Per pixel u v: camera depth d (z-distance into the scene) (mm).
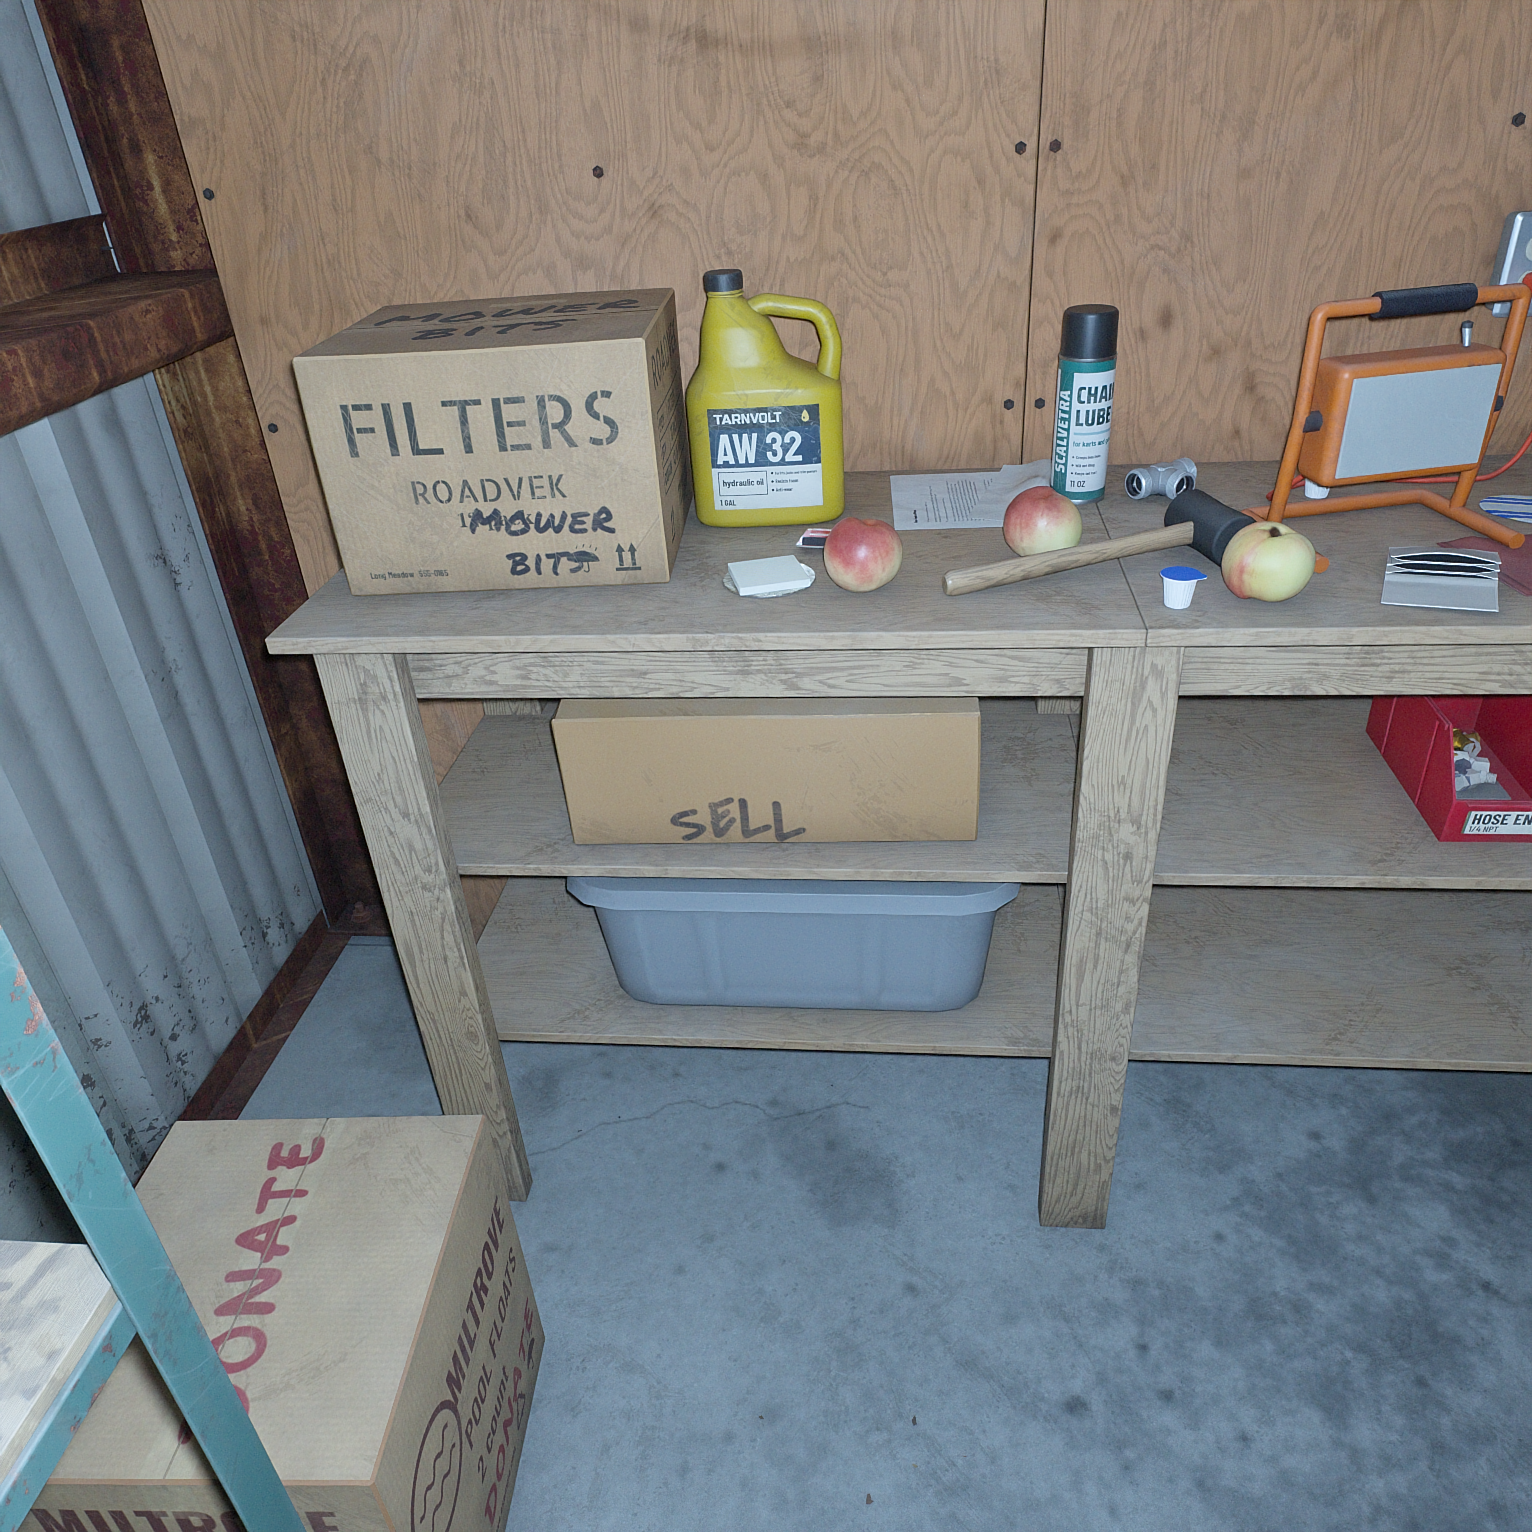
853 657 1254
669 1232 1668
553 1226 1688
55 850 1565
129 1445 1019
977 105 1383
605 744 1396
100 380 1353
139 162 1669
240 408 1843
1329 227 1412
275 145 1483
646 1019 1608
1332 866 1354
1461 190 1379
